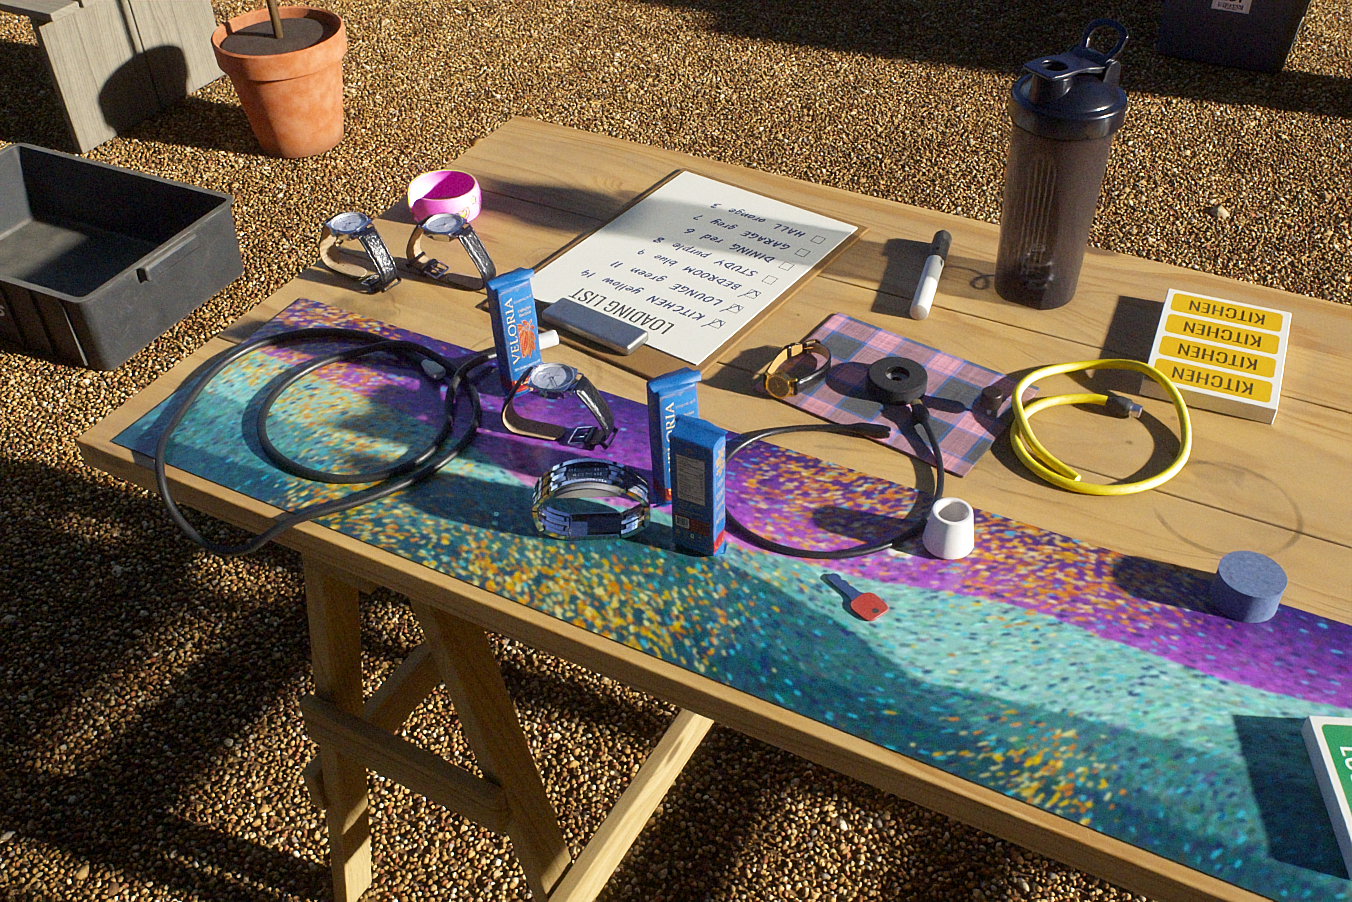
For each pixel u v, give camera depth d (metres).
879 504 0.978
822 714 0.829
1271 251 2.655
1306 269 2.599
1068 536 0.949
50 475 2.200
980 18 3.625
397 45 3.564
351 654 1.226
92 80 3.068
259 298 2.605
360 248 1.283
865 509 0.974
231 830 1.664
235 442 1.053
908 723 0.822
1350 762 0.771
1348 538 0.941
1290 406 1.059
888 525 0.960
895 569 0.926
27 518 2.122
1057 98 1.047
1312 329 1.140
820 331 1.151
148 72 3.209
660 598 0.909
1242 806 0.769
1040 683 0.844
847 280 1.218
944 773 0.794
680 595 0.911
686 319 1.164
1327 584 0.906
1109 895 1.557
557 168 1.400
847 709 0.831
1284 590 0.903
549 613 0.901
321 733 1.246
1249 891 0.728
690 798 1.685
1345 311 1.160
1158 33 3.506
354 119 3.215
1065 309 1.173
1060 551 0.935
